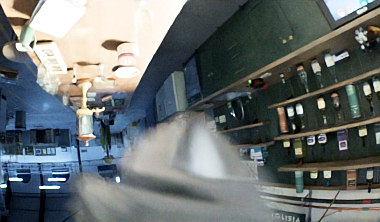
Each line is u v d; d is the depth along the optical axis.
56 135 8.186
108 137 4.199
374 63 0.839
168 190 0.058
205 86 2.436
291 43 1.200
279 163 1.918
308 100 1.562
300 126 1.664
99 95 1.349
